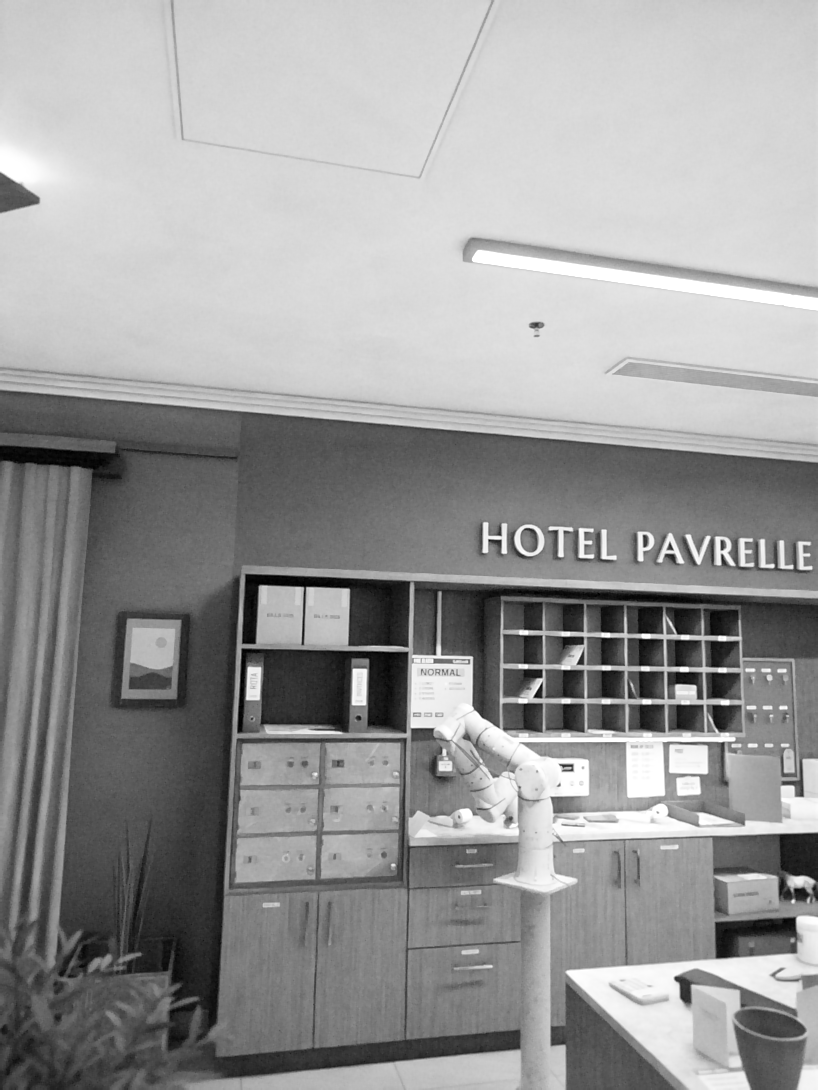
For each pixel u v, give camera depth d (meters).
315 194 2.184
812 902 3.939
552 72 1.707
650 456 4.413
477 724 3.152
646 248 2.433
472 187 2.135
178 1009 3.503
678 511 4.409
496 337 3.141
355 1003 3.255
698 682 4.041
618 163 2.017
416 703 3.831
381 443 4.060
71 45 1.661
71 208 2.280
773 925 3.869
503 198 2.183
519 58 1.669
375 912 3.320
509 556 4.142
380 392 3.837
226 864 3.226
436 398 3.909
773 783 3.918
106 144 1.986
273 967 3.200
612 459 4.356
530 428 4.217
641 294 2.741
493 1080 3.184
